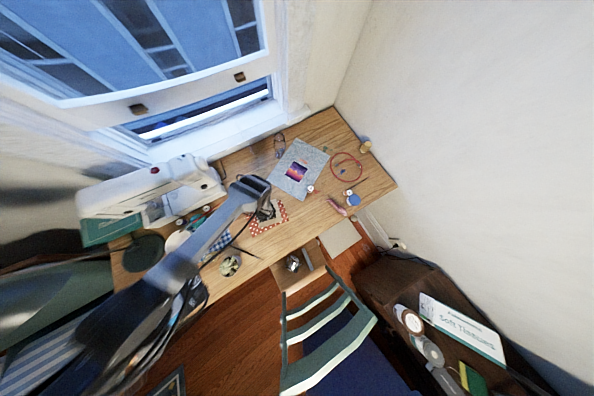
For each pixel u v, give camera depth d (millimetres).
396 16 581
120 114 557
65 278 449
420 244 976
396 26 590
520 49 430
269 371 1183
